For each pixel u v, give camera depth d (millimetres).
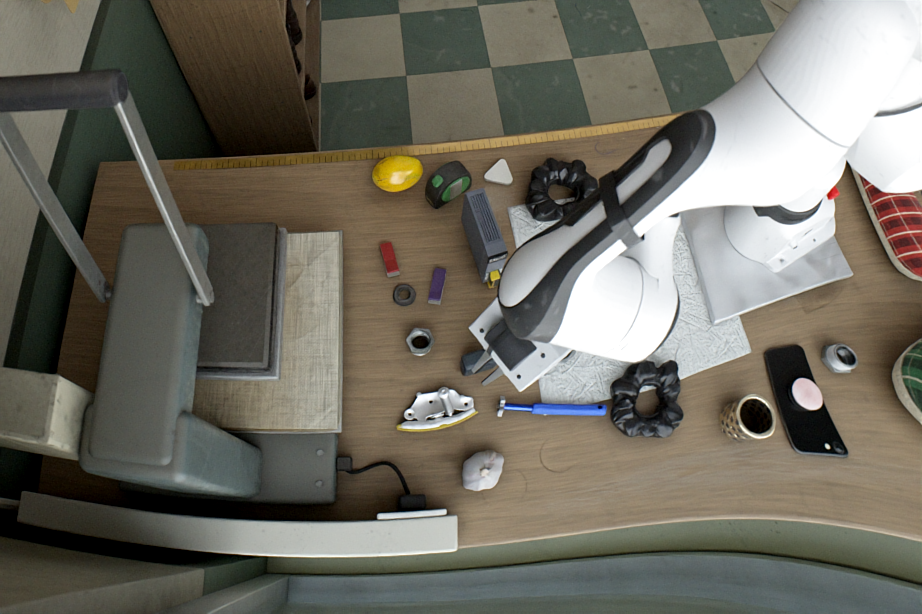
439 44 2382
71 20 1176
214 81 1784
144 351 562
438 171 977
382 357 851
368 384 826
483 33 2379
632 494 622
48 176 1028
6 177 907
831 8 342
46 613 315
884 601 652
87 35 1236
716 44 2117
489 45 2335
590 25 2306
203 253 651
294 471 720
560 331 478
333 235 924
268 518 705
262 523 632
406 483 696
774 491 583
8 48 957
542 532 619
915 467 579
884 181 519
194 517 647
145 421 512
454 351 836
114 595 396
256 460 703
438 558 805
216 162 1136
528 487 668
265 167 1114
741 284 767
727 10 2210
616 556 732
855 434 603
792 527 722
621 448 670
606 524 605
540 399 755
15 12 987
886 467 581
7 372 516
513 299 501
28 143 981
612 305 472
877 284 706
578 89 2127
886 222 727
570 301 471
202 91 1819
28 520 653
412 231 983
